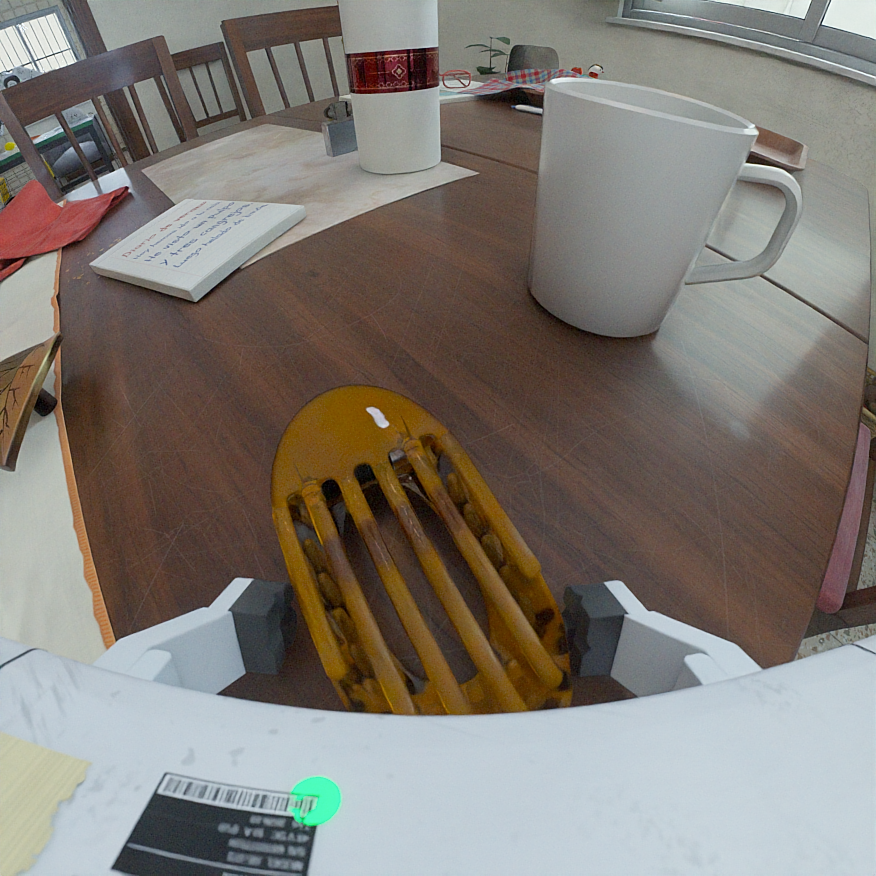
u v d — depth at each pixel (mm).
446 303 179
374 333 168
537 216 149
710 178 96
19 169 3437
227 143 438
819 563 98
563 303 159
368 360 158
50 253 276
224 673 70
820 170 423
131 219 295
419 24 200
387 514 118
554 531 113
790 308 181
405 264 201
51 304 209
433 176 284
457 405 143
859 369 151
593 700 84
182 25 1163
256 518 118
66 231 294
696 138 86
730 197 287
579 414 139
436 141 284
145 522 116
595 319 155
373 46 207
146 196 335
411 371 153
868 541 769
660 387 145
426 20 201
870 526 794
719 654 56
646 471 123
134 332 182
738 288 191
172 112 1345
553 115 110
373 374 153
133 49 524
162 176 375
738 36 712
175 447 135
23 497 120
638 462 126
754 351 158
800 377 148
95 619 95
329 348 163
